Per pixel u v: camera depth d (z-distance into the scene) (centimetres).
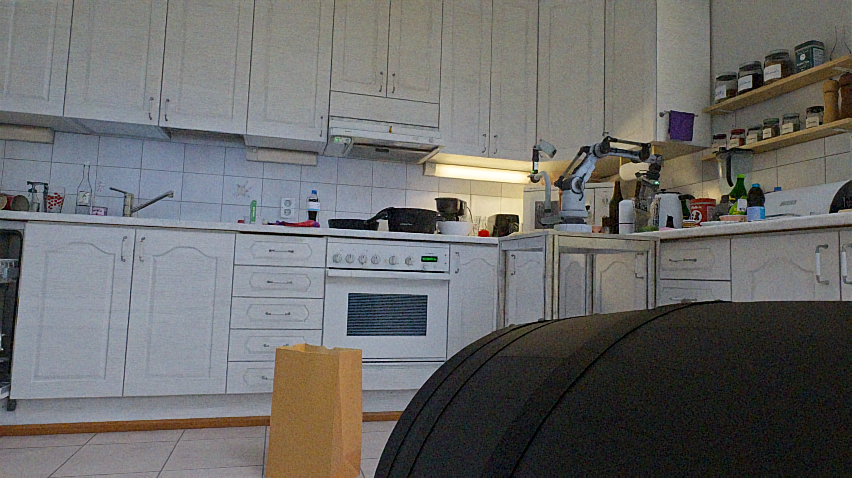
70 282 218.4
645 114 259.0
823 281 142.0
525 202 311.3
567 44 306.3
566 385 48.8
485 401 57.5
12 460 188.5
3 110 239.6
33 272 215.1
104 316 221.0
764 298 160.6
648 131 256.2
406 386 253.0
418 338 255.9
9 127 261.6
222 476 180.8
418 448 62.7
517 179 335.1
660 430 37.3
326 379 175.2
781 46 227.6
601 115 293.4
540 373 54.4
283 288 240.9
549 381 51.4
